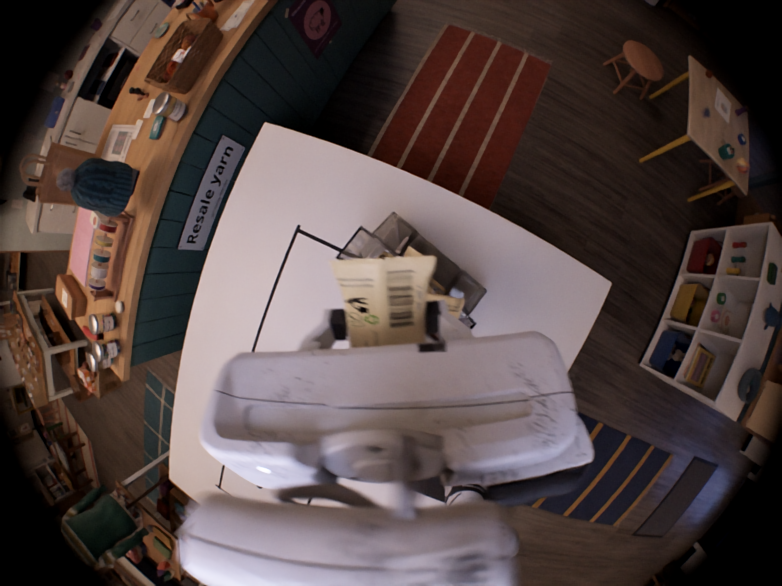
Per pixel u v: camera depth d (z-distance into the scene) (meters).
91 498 0.961
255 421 0.130
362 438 0.106
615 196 1.381
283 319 0.919
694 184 1.251
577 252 1.453
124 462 2.305
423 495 0.907
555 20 1.290
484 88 1.436
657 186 1.317
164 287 1.048
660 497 1.439
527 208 1.477
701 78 0.733
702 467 1.346
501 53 1.389
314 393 0.140
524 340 0.152
